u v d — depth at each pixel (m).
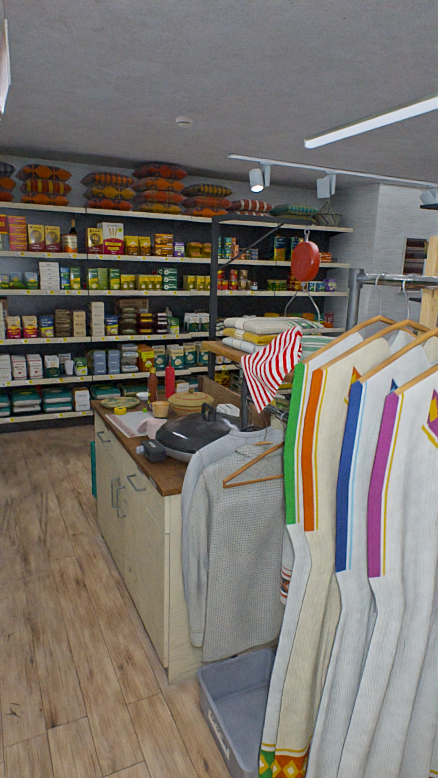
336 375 0.975
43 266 4.460
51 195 4.370
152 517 1.892
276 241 5.532
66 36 2.101
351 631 1.006
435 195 5.285
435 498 0.870
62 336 4.627
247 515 1.606
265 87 2.625
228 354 1.441
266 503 1.632
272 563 1.740
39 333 4.650
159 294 4.927
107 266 5.157
